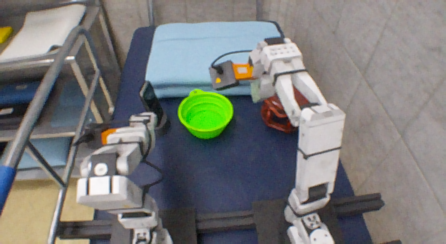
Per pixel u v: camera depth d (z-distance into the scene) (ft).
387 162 1.948
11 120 3.418
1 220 4.258
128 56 2.889
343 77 2.542
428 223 1.530
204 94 2.249
